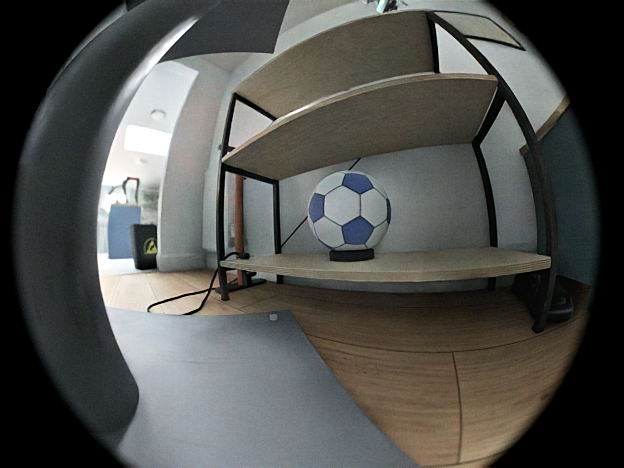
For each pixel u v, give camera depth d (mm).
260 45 335
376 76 470
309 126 378
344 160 586
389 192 534
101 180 85
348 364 205
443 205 431
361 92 253
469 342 160
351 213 331
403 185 506
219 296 552
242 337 272
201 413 86
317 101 686
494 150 292
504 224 298
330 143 466
